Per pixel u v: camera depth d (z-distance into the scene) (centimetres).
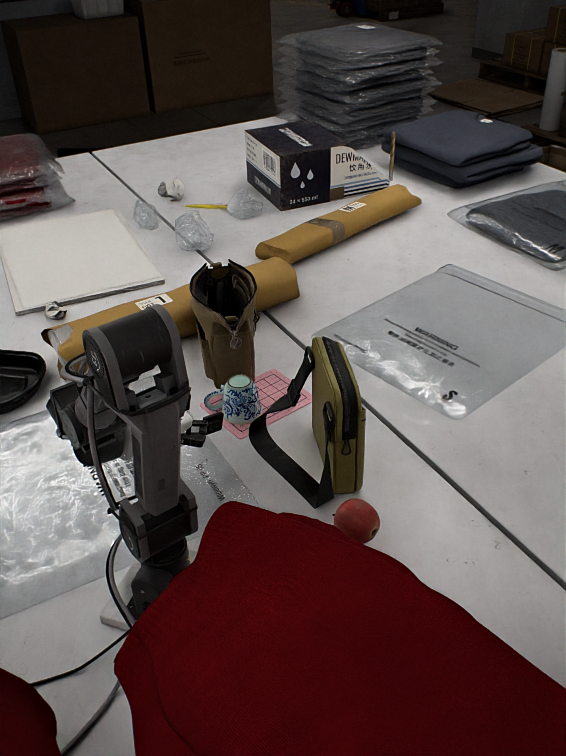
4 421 134.3
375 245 190.1
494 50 715.8
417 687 53.5
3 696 61.1
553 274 174.7
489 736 49.8
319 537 70.0
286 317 161.8
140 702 69.4
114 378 71.6
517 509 113.0
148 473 80.9
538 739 49.3
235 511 77.6
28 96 559.5
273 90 660.8
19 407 137.6
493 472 119.9
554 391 137.2
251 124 278.6
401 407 134.5
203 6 584.7
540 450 123.9
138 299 155.0
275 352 150.5
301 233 183.4
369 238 193.7
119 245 191.1
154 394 77.5
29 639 96.4
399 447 125.5
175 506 91.7
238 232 199.0
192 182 230.5
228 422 131.8
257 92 644.2
